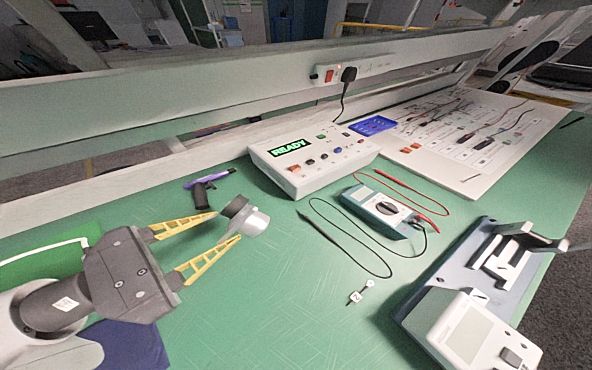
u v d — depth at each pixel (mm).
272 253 329
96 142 278
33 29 2717
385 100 702
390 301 277
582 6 684
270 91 364
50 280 150
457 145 560
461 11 3276
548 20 2709
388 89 782
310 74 382
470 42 655
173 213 391
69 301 127
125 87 236
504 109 753
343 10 3557
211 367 226
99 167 1564
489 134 608
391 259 322
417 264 316
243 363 228
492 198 424
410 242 345
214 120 358
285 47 386
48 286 133
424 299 259
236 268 310
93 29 1869
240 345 240
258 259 321
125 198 421
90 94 223
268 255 327
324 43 428
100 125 256
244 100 349
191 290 286
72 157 277
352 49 387
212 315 263
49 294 126
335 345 241
